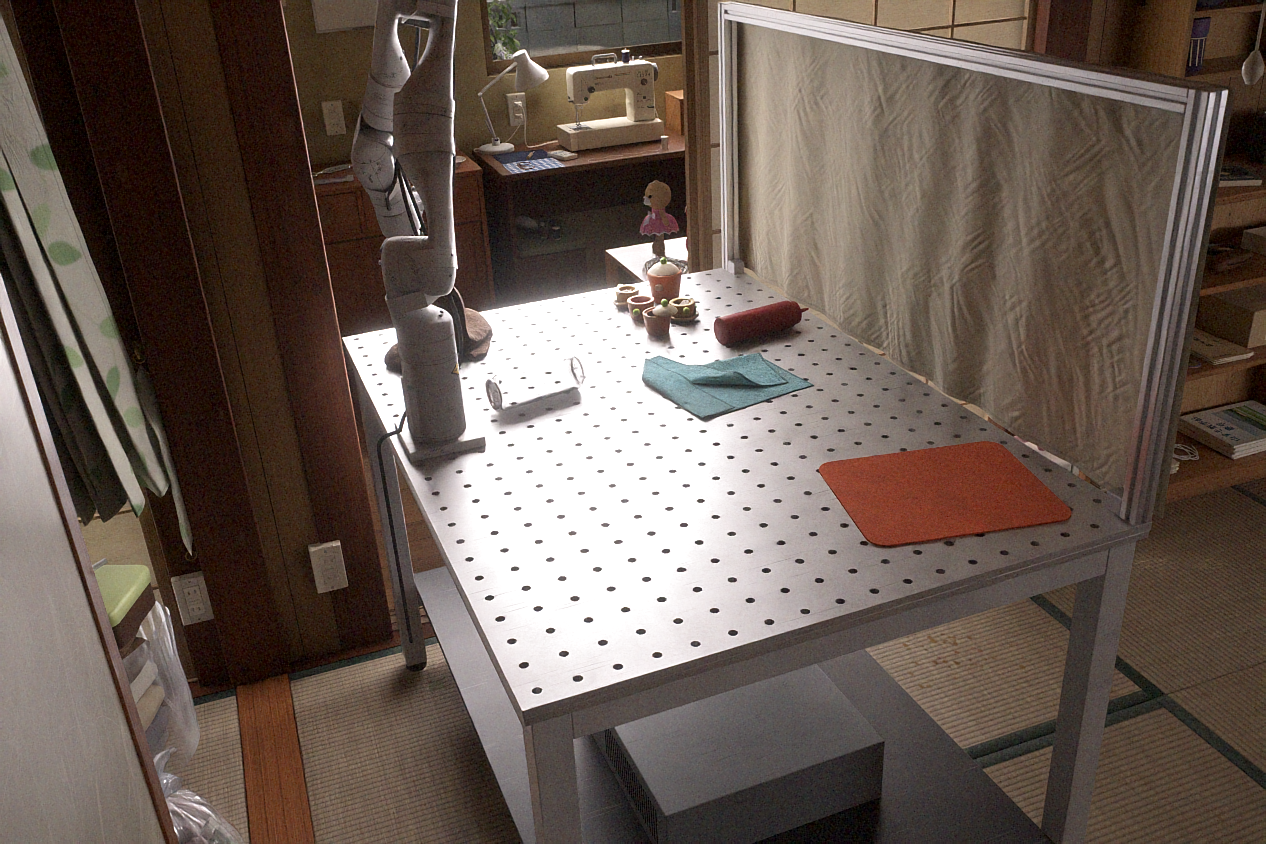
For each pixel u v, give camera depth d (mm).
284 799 2318
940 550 1516
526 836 1890
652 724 1937
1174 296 1395
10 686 400
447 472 1789
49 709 448
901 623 1461
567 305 2445
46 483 531
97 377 2283
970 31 2741
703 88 2544
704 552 1542
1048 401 1717
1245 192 2778
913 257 1955
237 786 2365
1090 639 1633
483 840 2197
